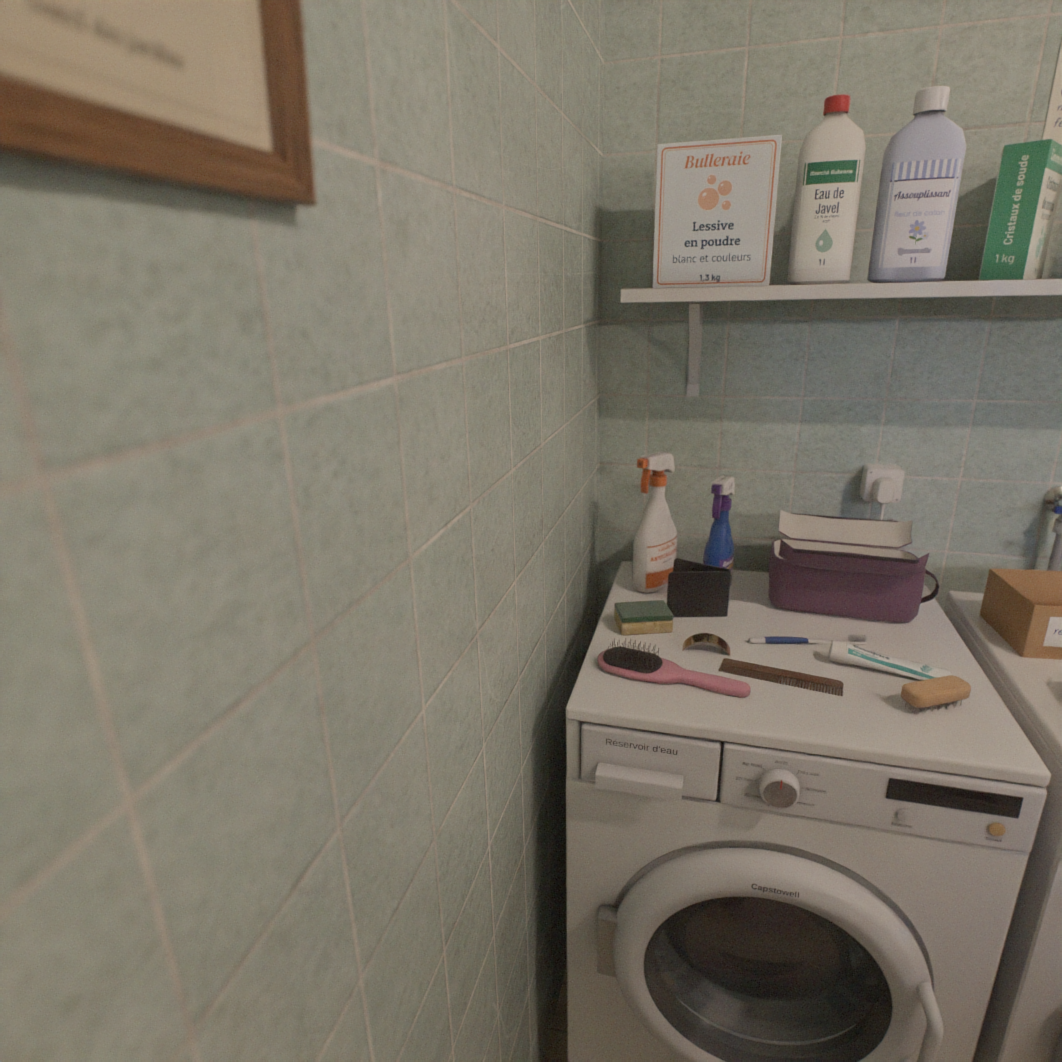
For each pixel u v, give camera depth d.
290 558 0.413
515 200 0.794
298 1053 0.459
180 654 0.331
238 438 0.361
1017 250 1.035
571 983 1.150
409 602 0.583
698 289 1.123
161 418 0.310
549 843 1.236
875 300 1.254
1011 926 0.964
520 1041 1.112
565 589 1.224
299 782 0.439
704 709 0.960
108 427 0.284
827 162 1.049
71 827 0.279
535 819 1.111
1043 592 1.177
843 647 1.052
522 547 0.924
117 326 0.285
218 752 0.362
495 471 0.788
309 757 0.448
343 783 0.494
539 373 0.950
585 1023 1.173
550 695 1.160
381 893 0.568
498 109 0.717
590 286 1.263
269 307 0.379
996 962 0.924
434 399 0.606
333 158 0.429
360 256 0.468
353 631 0.493
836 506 1.390
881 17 1.122
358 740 0.511
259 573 0.385
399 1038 0.625
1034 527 1.306
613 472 1.491
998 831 0.854
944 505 1.336
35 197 0.248
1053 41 1.076
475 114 0.656
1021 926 0.935
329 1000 0.495
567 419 1.146
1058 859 0.856
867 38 1.135
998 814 0.850
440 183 0.588
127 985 0.313
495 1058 0.964
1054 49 1.079
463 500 0.693
